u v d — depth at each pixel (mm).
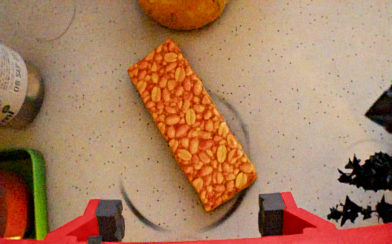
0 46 272
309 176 285
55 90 331
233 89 304
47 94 332
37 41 342
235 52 307
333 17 298
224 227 290
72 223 156
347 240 123
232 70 306
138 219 302
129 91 318
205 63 310
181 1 292
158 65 301
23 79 293
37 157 308
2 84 266
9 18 353
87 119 321
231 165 281
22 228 293
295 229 158
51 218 315
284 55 300
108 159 313
